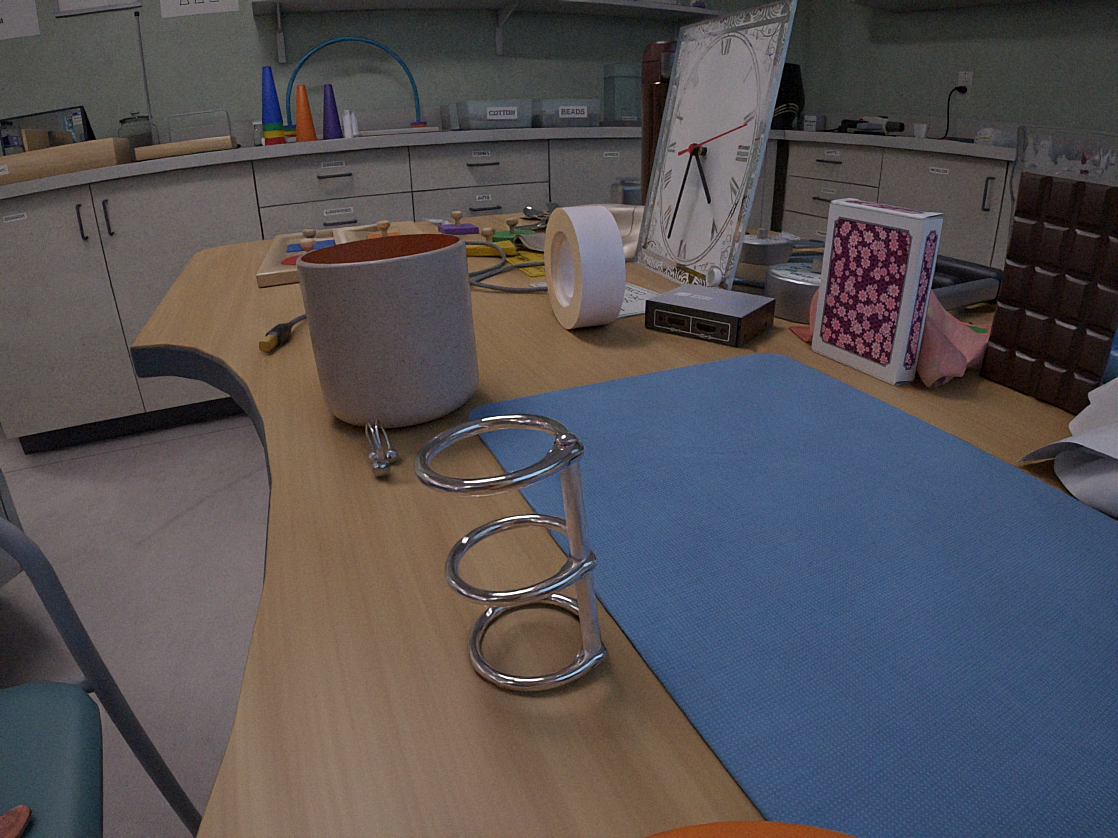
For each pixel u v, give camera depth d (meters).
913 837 0.109
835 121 2.876
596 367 0.363
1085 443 0.213
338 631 0.175
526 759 0.137
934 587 0.179
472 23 2.311
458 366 0.291
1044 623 0.160
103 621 1.192
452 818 0.123
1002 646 0.154
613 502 0.231
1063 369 0.291
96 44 1.823
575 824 0.122
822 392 0.318
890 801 0.118
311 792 0.128
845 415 0.293
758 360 0.363
